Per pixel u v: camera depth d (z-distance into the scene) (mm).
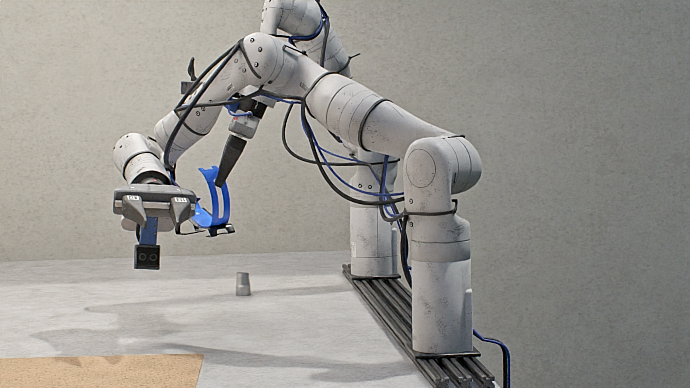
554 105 4053
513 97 4041
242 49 2611
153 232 2620
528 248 4080
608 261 4105
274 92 2593
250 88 2759
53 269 3552
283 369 2405
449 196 2342
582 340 4119
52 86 3924
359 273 3190
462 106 4031
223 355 2523
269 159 3995
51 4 3905
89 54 3926
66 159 3944
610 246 4101
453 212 2343
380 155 3160
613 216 4095
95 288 3257
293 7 2761
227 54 2629
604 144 4076
